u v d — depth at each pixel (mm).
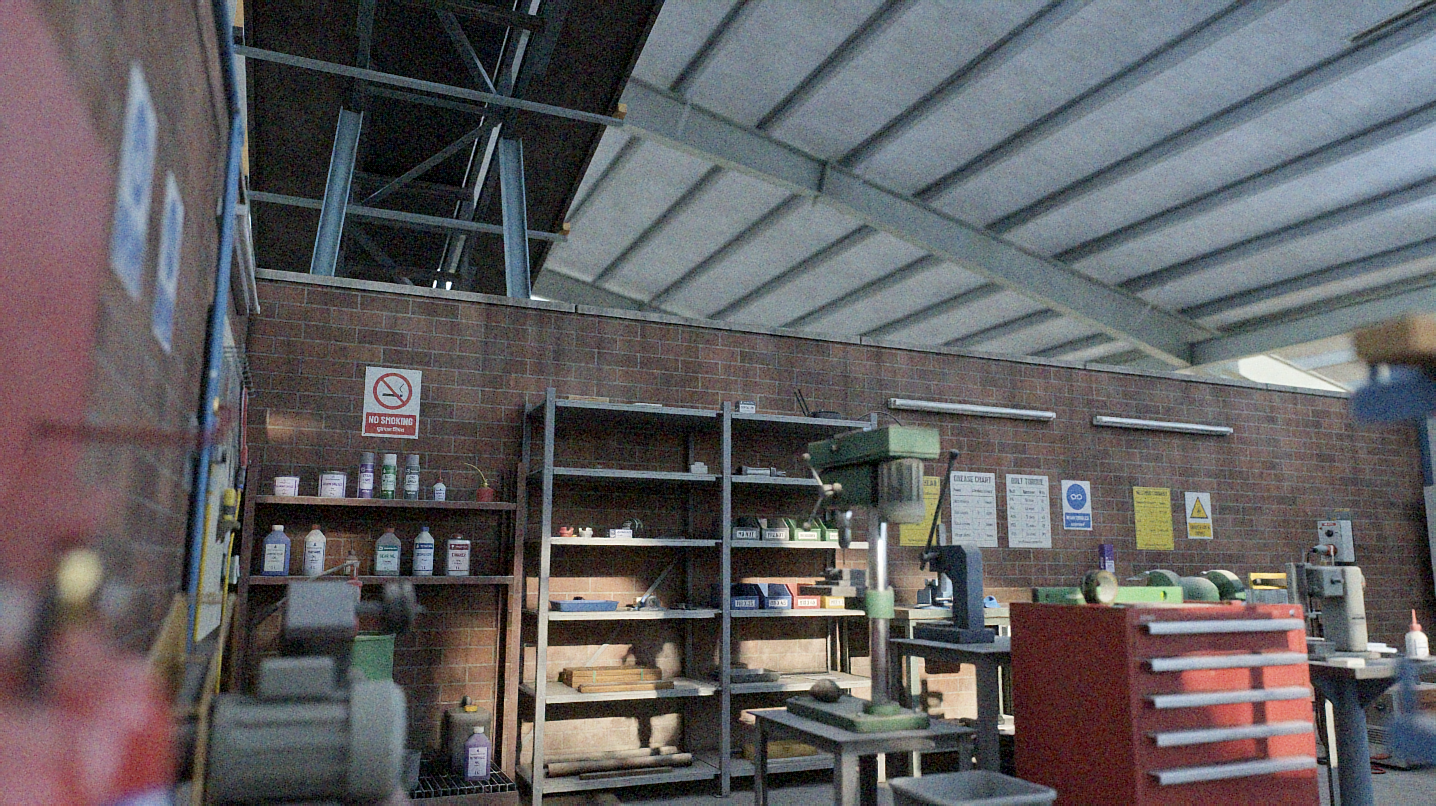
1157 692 2540
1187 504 6743
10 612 425
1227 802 2580
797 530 4991
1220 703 2577
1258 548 6962
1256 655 2690
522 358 5018
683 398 5346
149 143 1627
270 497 4125
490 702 4703
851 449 2998
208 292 2743
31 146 864
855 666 5525
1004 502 6118
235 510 3315
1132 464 6598
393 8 5319
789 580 5440
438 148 6435
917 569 5787
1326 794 4682
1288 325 13606
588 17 5190
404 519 4670
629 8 5159
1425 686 5503
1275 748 2679
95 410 1382
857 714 2826
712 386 5427
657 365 5313
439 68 5767
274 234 6740
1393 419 1176
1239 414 7089
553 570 4920
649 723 5000
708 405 5400
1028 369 6357
